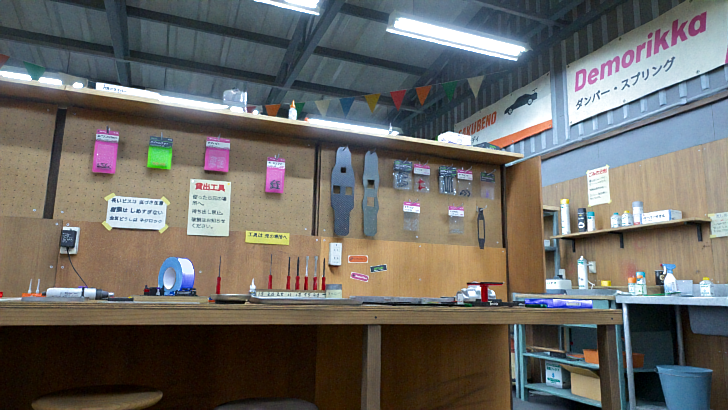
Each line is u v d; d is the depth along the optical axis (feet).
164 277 5.276
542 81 15.522
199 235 6.039
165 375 5.671
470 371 7.121
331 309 4.408
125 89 5.677
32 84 5.263
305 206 6.590
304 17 17.300
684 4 11.361
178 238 5.945
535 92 15.756
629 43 12.628
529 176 7.367
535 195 7.213
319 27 14.998
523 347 12.989
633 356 10.653
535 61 16.060
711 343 10.279
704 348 10.400
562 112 14.746
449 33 13.148
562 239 14.207
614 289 12.070
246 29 18.848
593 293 11.193
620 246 12.425
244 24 18.579
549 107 15.145
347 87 22.895
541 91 15.515
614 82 12.944
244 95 23.208
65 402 4.087
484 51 13.783
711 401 10.191
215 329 5.942
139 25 18.334
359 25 18.873
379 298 5.690
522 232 7.407
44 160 5.556
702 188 10.711
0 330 5.174
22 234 5.373
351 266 6.699
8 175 5.409
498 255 7.606
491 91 18.090
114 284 5.621
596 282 13.082
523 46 13.563
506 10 13.895
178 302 4.076
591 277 13.246
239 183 6.314
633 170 12.327
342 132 6.554
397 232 7.032
